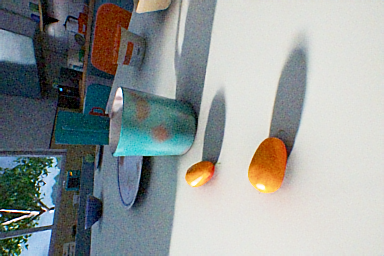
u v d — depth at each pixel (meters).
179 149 0.221
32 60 2.174
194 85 0.237
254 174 0.118
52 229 2.110
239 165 0.160
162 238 0.276
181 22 0.288
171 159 0.274
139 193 0.391
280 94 0.133
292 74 0.126
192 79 0.242
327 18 0.111
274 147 0.116
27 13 2.037
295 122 0.121
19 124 2.407
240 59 0.170
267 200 0.134
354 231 0.092
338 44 0.105
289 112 0.126
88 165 2.296
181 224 0.233
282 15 0.137
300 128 0.118
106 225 0.700
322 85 0.110
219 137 0.186
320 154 0.107
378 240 0.084
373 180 0.087
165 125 0.196
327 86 0.107
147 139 0.188
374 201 0.086
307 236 0.109
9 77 2.298
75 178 2.287
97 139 0.619
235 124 0.168
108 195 0.722
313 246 0.106
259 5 0.157
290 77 0.127
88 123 0.597
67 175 2.273
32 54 2.111
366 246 0.087
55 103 2.805
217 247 0.174
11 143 2.256
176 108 0.211
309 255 0.107
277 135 0.132
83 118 0.596
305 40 0.121
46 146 2.439
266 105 0.142
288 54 0.130
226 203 0.169
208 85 0.210
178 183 0.249
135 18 0.588
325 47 0.110
